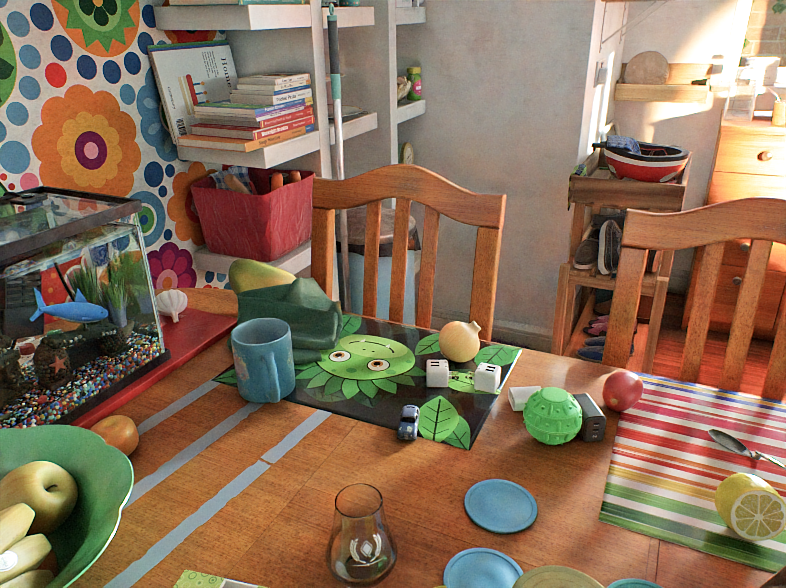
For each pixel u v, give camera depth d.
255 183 1.826
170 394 0.949
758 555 0.654
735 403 0.898
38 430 0.706
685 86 2.528
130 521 0.715
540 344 2.458
